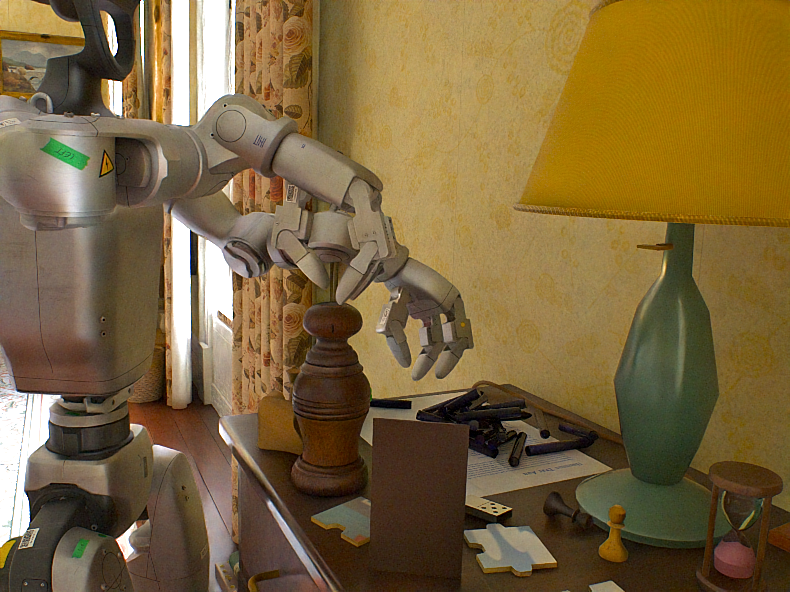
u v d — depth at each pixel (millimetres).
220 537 2080
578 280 941
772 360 684
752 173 456
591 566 535
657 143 477
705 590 503
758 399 700
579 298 940
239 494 853
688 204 461
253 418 848
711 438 754
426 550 513
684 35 482
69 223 452
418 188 1345
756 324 699
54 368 707
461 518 506
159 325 3915
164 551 894
